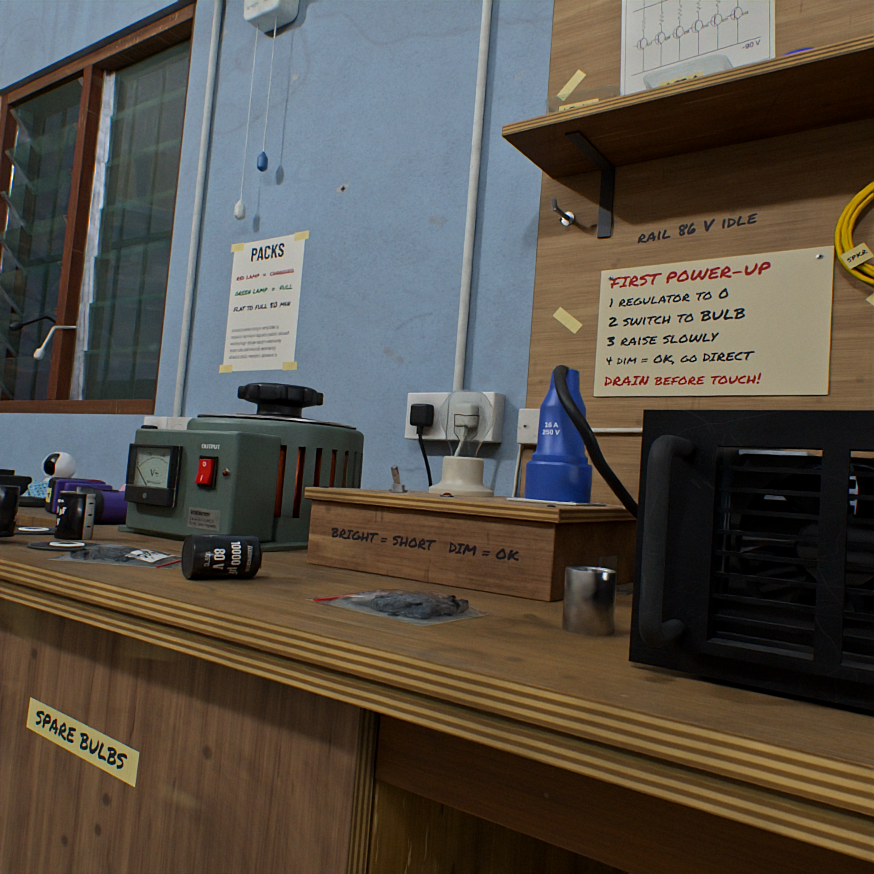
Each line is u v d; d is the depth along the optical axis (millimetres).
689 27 1098
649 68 1128
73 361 2124
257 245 1629
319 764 447
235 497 775
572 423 697
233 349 1640
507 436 1227
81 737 587
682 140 1041
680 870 340
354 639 400
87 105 2151
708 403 1030
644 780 307
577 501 686
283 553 774
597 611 453
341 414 1441
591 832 365
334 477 874
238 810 482
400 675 375
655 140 1047
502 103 1298
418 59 1418
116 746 561
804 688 332
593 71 1182
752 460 373
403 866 471
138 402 1865
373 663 385
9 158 2440
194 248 1732
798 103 924
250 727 483
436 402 1270
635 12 1150
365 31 1507
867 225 940
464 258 1287
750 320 1006
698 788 295
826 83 876
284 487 836
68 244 2135
